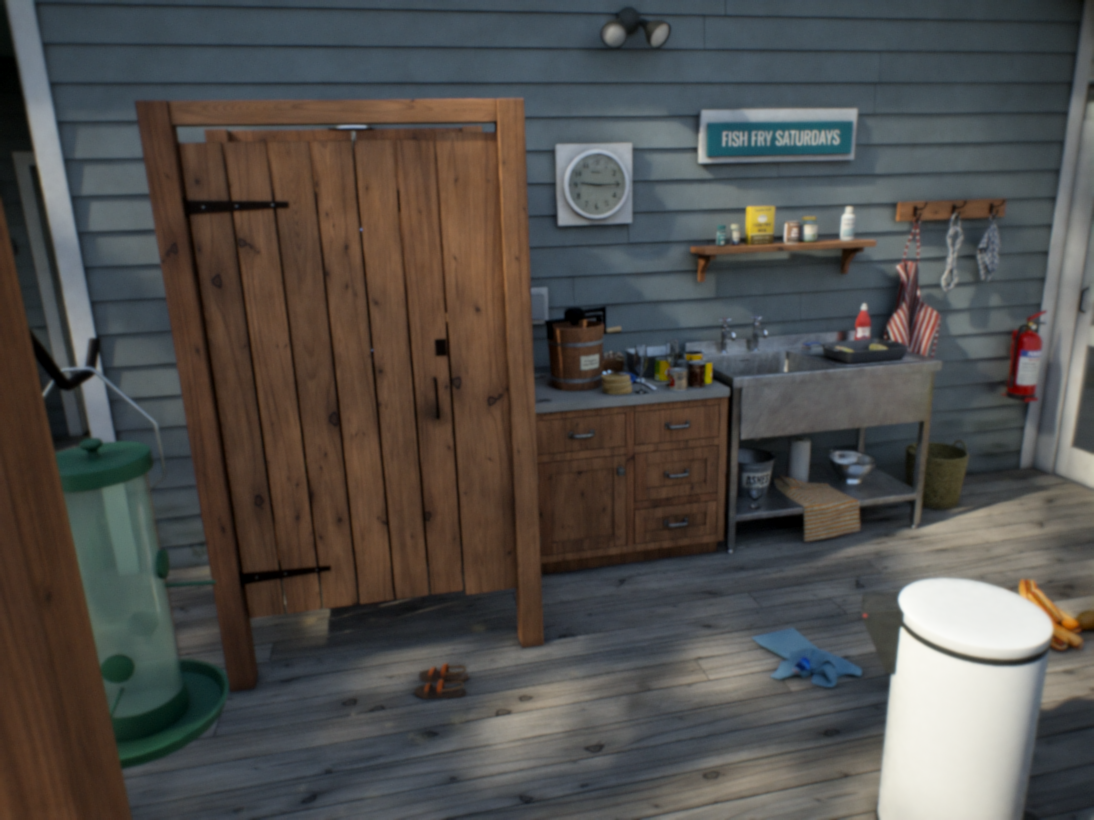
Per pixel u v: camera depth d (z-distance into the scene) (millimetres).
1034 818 2102
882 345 4051
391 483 2846
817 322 4322
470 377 2810
